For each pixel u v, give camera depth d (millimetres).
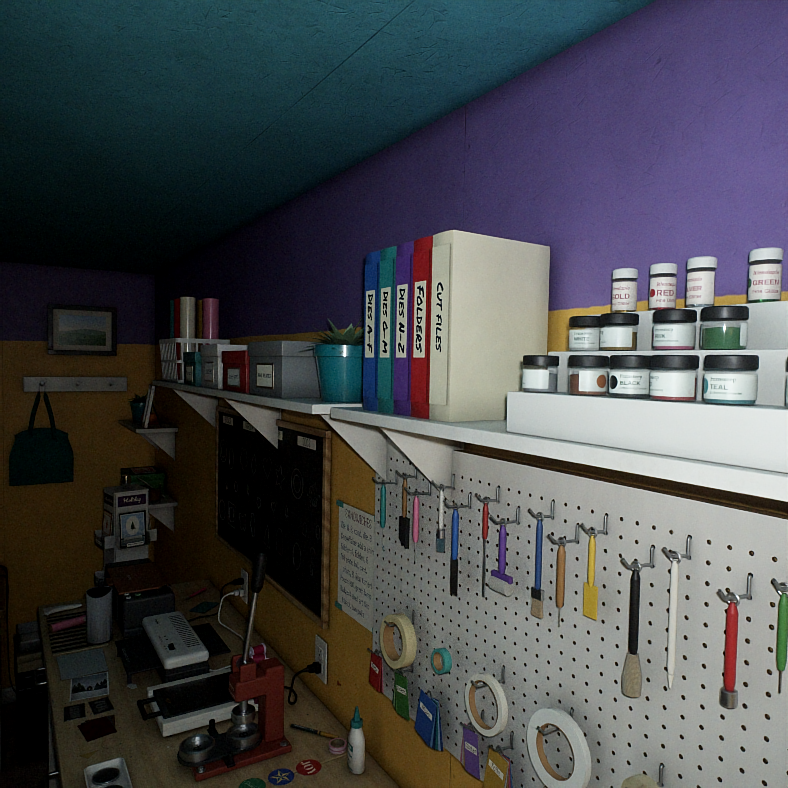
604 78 923
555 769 980
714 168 782
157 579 2324
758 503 739
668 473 568
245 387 1626
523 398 749
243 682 1500
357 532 1572
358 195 1565
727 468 522
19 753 2865
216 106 1231
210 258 2686
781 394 564
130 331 3617
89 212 2142
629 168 888
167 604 2191
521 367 975
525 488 1033
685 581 791
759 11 734
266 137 1396
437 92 1149
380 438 1398
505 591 1013
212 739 1492
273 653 2049
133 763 1478
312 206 1798
